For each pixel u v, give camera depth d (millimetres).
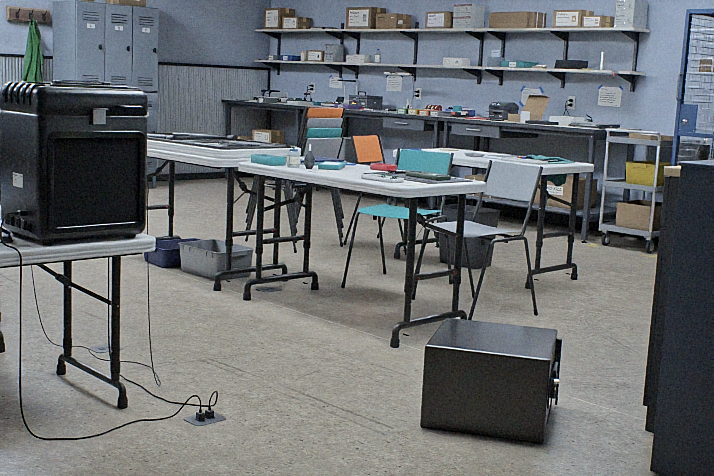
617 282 6129
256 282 5194
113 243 3243
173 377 3819
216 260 5595
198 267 5725
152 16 9552
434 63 9490
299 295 5348
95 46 9176
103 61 9257
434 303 5308
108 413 3388
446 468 3044
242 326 4637
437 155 5793
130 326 4542
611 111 8123
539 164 5820
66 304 3699
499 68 8584
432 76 9521
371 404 3611
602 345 4599
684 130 6960
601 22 7834
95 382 3714
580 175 8390
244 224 7770
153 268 5888
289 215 6629
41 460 2960
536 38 8607
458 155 6248
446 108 9424
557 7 8425
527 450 3227
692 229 2925
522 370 3266
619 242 7752
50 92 3036
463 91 9254
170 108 10460
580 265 6659
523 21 8350
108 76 9317
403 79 9804
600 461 3161
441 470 3027
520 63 8439
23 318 4595
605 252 7242
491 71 8799
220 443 3162
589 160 7544
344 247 6931
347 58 10064
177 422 3333
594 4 8160
